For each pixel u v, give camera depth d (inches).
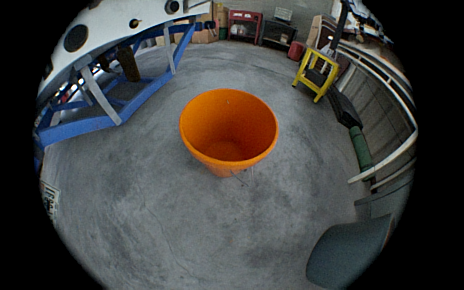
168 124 23.54
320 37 35.38
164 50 66.83
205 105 14.16
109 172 15.61
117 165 16.85
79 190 10.31
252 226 13.77
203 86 32.57
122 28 7.69
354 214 11.61
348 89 36.54
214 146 20.96
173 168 18.24
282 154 21.07
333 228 10.35
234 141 21.20
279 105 29.87
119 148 19.04
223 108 15.86
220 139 21.36
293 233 12.57
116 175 15.67
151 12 10.18
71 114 25.69
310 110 30.69
